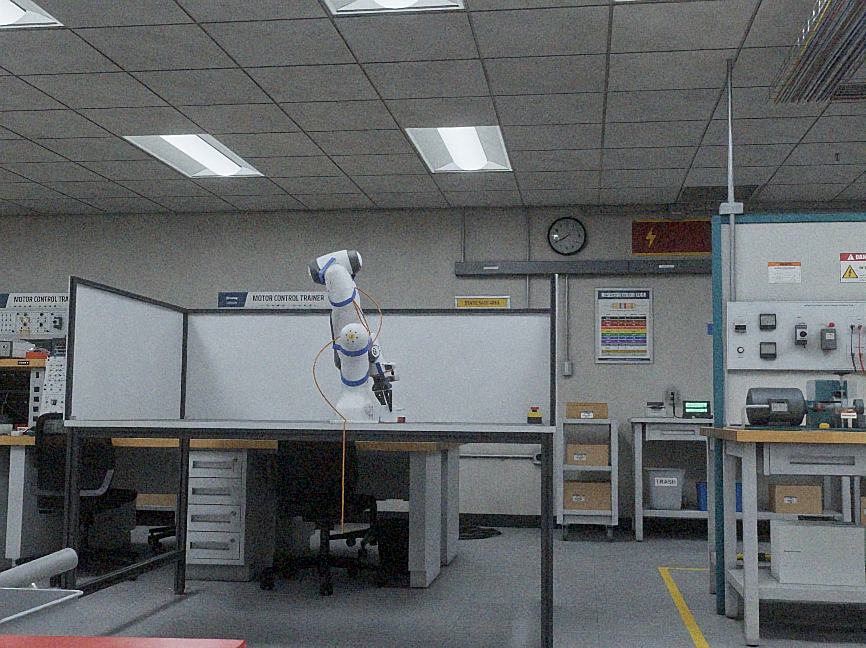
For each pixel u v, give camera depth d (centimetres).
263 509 596.5
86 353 431.8
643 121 624.2
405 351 530.3
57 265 940.8
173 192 842.5
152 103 599.8
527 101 587.0
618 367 861.0
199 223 924.7
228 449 569.1
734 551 485.5
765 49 500.8
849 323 493.9
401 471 611.3
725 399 499.8
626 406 857.3
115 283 931.3
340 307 414.5
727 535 486.5
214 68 538.5
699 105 591.3
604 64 524.1
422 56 515.1
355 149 697.8
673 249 861.9
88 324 433.6
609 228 871.8
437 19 466.8
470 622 465.8
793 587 436.1
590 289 869.8
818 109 597.0
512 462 866.9
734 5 447.9
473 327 527.2
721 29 475.6
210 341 542.8
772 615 492.6
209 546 568.7
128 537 717.5
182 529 530.6
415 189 819.8
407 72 539.5
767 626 466.5
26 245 946.8
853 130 639.7
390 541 602.8
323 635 435.2
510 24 471.8
